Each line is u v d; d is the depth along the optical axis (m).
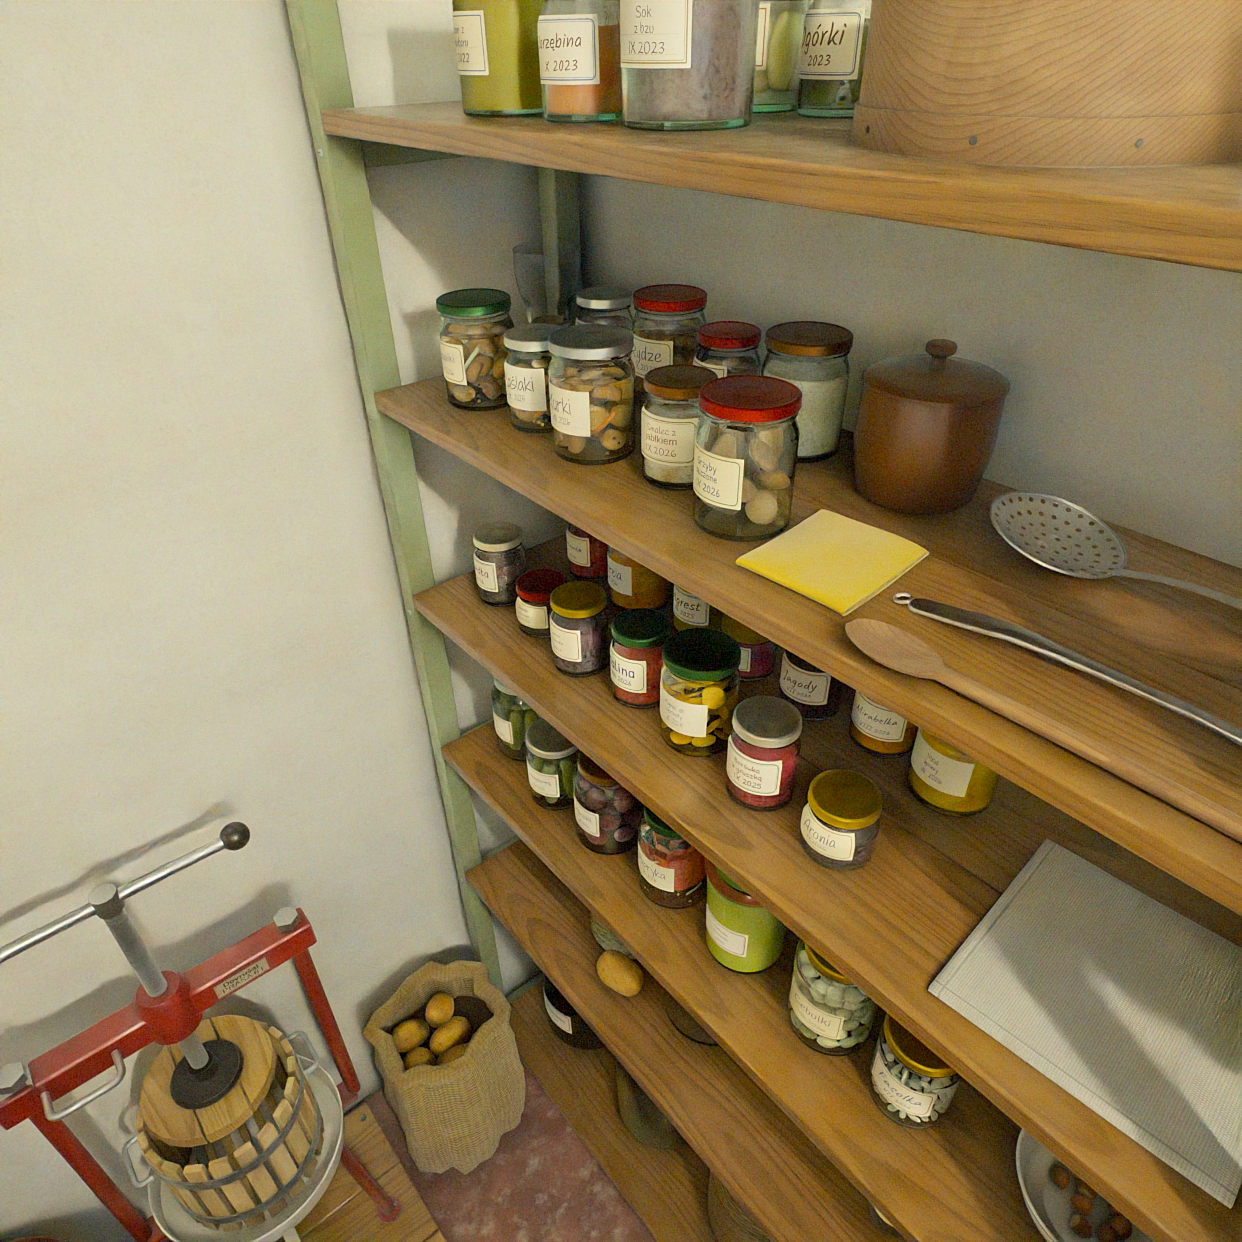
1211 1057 0.655
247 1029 1.269
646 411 0.787
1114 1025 0.677
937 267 0.804
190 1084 1.191
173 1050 1.245
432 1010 1.556
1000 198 0.396
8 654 0.966
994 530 0.738
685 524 0.756
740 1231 1.401
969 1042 0.672
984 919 0.759
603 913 1.128
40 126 0.787
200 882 1.277
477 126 0.689
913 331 0.848
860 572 0.670
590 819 1.171
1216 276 0.640
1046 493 0.807
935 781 0.847
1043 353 0.759
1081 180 0.402
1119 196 0.364
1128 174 0.414
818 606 0.646
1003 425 0.814
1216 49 0.408
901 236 0.820
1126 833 0.474
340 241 0.960
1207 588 0.622
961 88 0.445
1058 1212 0.825
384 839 1.491
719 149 0.530
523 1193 1.642
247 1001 1.448
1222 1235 0.563
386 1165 1.651
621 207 1.099
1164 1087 0.637
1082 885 0.788
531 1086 1.809
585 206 1.151
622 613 0.997
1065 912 0.763
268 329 0.994
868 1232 1.099
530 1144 1.714
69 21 0.768
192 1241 1.263
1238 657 0.586
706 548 0.721
